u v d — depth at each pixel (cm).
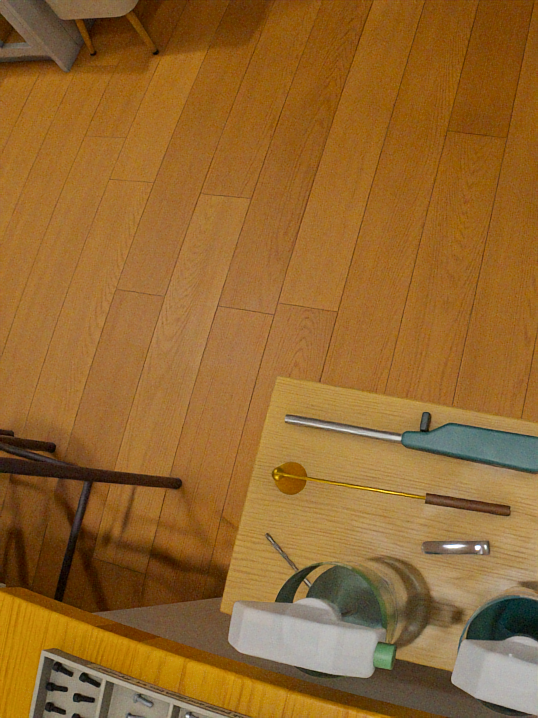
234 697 42.9
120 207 163.3
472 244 148.7
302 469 59.8
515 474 57.9
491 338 142.8
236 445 143.6
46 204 167.2
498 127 155.5
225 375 148.0
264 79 167.8
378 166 156.6
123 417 148.6
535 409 137.9
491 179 152.2
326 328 147.8
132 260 158.7
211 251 156.4
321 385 62.0
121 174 166.0
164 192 162.6
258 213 157.4
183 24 177.4
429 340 144.3
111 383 151.1
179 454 144.7
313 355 146.6
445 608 55.8
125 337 153.6
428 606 56.0
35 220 166.4
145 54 176.3
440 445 57.5
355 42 167.4
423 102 159.8
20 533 144.7
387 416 60.5
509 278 145.7
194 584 137.1
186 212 160.1
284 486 57.8
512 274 145.8
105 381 151.4
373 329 146.4
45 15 163.3
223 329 150.8
